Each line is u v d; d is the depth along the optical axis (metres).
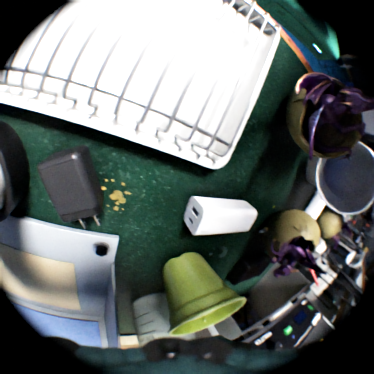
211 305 0.113
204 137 0.130
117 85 0.091
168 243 0.172
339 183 0.212
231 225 0.149
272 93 0.139
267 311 0.333
